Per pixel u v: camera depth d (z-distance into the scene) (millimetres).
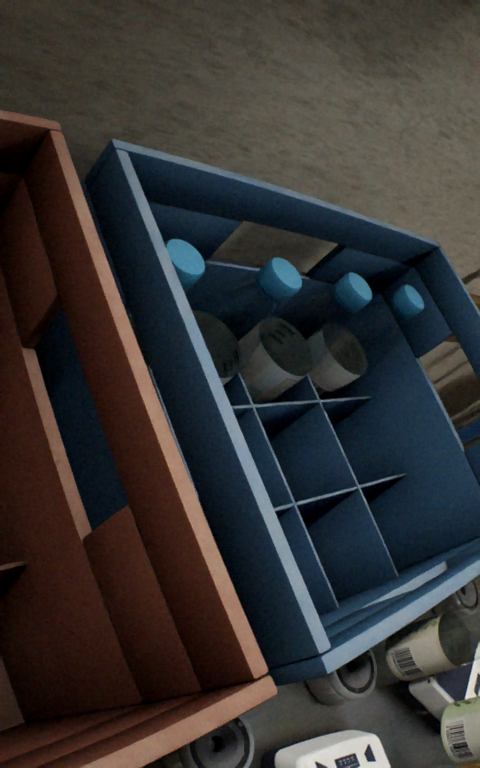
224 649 216
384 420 654
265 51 366
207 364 276
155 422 239
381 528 661
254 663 209
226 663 216
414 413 627
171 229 411
